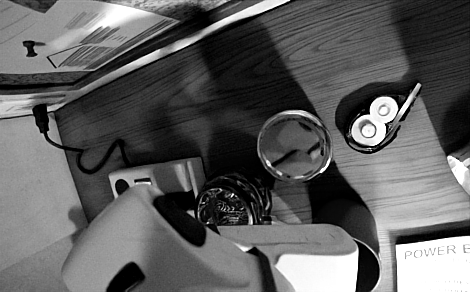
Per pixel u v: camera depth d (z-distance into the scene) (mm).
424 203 316
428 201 314
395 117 306
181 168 385
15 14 167
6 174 425
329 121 340
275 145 302
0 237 402
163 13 246
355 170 340
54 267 502
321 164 288
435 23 272
